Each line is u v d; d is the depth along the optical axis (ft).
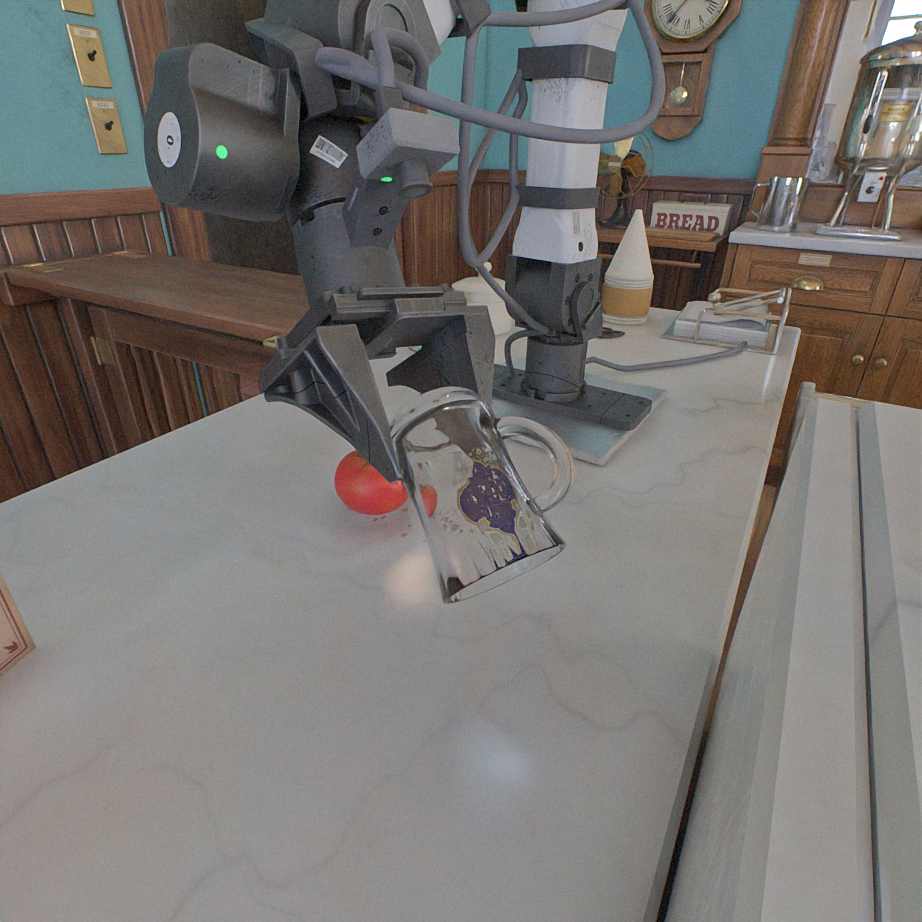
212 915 0.703
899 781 0.323
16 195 4.038
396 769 0.870
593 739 0.919
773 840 0.295
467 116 0.959
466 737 0.919
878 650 0.413
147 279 3.832
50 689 0.986
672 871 1.941
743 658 0.661
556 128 0.999
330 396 1.027
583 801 0.832
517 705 0.973
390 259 1.072
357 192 0.966
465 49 1.134
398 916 0.705
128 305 3.437
